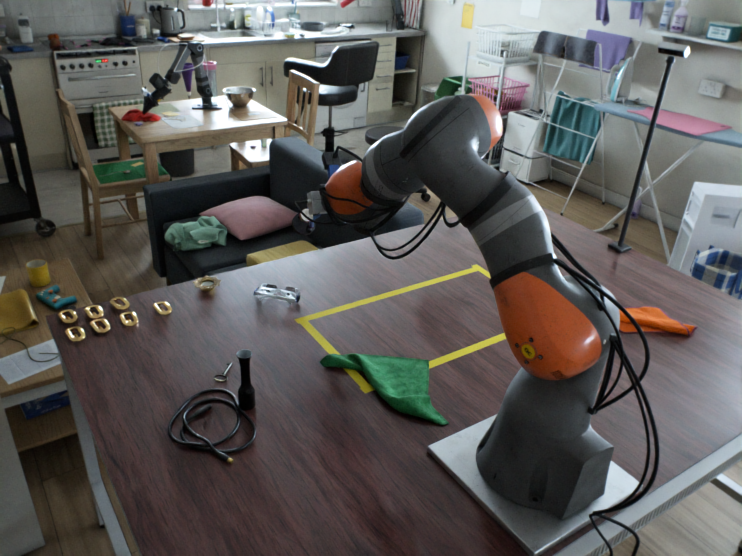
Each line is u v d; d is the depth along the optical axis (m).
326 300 1.947
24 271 2.860
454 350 1.752
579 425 1.221
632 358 1.758
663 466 1.408
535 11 5.202
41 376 2.236
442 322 1.871
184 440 1.399
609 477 1.349
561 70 4.868
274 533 1.209
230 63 5.444
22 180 4.881
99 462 2.460
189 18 5.633
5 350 2.355
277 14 6.051
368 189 1.407
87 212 4.061
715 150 4.252
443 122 1.151
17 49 4.546
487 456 1.326
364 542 1.201
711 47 4.116
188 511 1.244
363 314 1.889
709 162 4.305
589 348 1.098
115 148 5.143
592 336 1.099
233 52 5.417
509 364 1.708
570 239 2.409
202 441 1.409
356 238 2.912
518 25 5.384
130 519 1.222
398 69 6.568
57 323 1.776
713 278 3.291
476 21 5.774
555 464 1.231
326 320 1.852
